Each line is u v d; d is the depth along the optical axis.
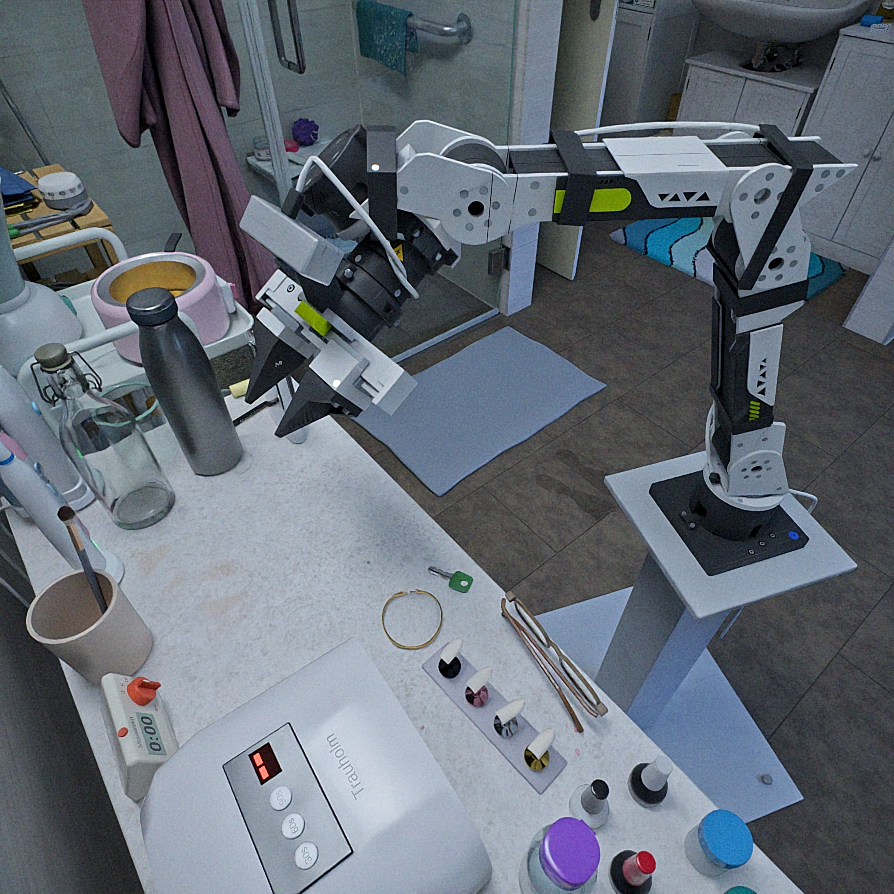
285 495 0.713
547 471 1.753
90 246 1.222
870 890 1.056
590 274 2.533
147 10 1.025
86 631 0.490
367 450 1.816
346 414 0.455
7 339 0.781
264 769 0.415
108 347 0.867
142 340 0.604
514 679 0.557
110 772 0.503
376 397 0.425
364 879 0.377
